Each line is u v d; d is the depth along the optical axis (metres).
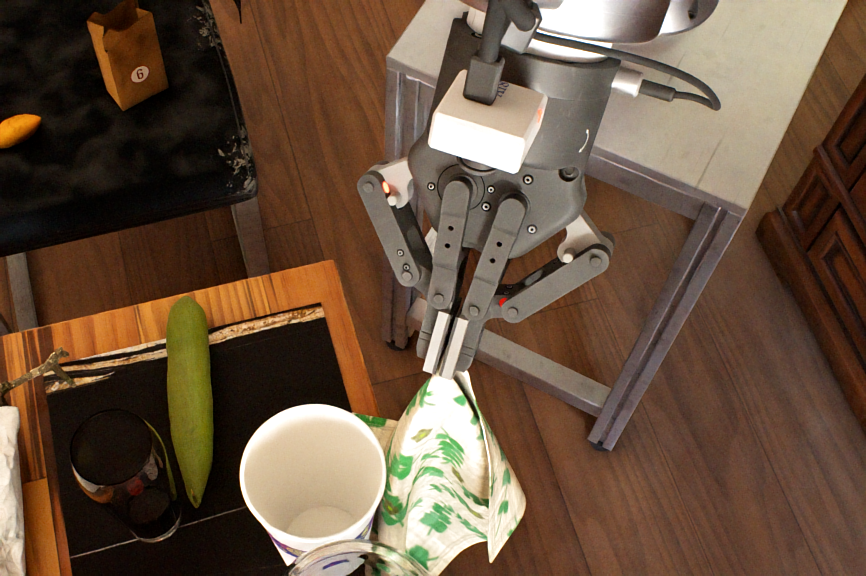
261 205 1.843
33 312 1.722
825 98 1.927
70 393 0.852
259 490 0.691
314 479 0.754
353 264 1.787
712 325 1.726
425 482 0.702
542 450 1.635
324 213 1.833
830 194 1.576
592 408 1.530
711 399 1.668
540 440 1.642
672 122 1.065
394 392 1.682
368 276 1.777
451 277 0.506
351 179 1.864
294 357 0.863
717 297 1.749
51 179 1.299
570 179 0.470
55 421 0.841
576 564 1.556
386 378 1.693
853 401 1.626
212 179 1.316
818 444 1.633
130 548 0.795
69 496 0.814
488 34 0.372
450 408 0.565
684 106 1.073
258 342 0.870
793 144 1.883
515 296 0.499
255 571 0.786
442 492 0.715
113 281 1.780
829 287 1.620
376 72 1.970
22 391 0.856
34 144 1.319
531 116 0.392
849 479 1.607
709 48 1.106
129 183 1.300
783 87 1.082
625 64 1.098
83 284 1.778
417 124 1.184
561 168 0.456
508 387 1.683
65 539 0.801
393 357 1.709
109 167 1.306
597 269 0.480
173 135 1.323
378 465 0.659
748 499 1.595
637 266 1.777
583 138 0.451
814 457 1.623
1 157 1.311
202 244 1.809
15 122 1.292
